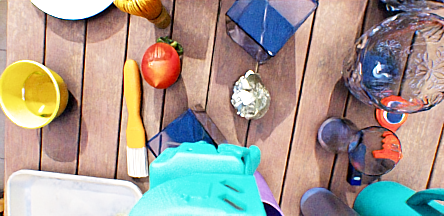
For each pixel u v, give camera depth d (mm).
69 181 337
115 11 303
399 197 250
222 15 291
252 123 303
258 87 259
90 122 325
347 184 300
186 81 305
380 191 273
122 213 335
